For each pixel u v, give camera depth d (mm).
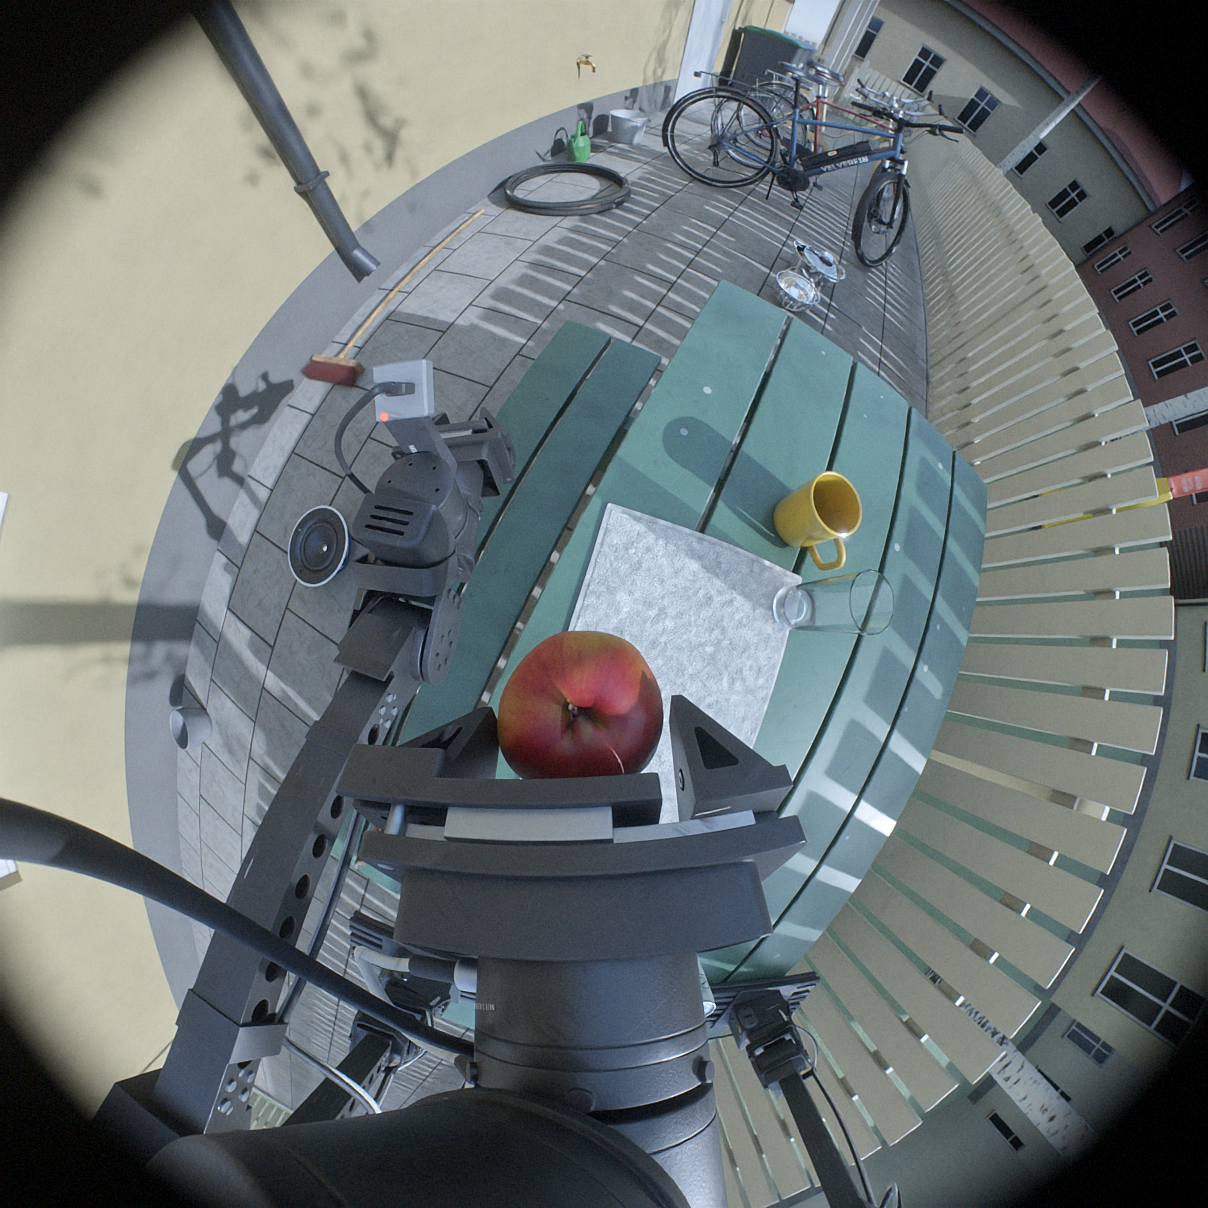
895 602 472
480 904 60
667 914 58
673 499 452
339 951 1015
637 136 1222
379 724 209
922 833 653
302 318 894
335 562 1011
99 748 494
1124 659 262
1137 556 252
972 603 489
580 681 117
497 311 1179
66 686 357
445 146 723
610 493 446
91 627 466
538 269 1197
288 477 1097
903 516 480
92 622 469
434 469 222
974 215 697
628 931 56
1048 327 458
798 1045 255
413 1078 955
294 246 615
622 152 1285
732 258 1269
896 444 486
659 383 457
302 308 859
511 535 724
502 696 132
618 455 449
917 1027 276
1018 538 669
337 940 1020
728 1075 524
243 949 69
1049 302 423
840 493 394
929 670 475
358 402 148
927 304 1313
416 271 1134
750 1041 313
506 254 1191
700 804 99
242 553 1069
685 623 443
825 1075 327
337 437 178
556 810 78
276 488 1091
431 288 1163
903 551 477
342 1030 950
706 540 448
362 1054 145
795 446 468
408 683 248
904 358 1324
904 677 470
